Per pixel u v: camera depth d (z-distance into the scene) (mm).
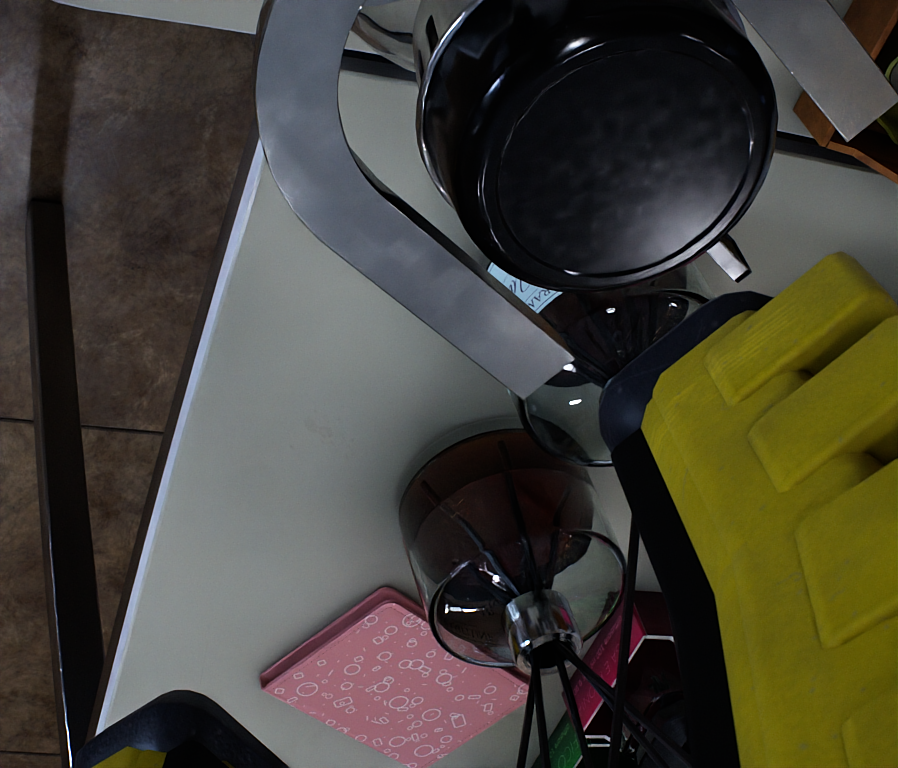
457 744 976
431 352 775
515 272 315
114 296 1644
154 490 843
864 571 66
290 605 872
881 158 716
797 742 62
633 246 316
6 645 1955
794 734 62
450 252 306
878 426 75
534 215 305
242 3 626
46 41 1430
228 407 766
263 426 780
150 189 1568
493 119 289
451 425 810
